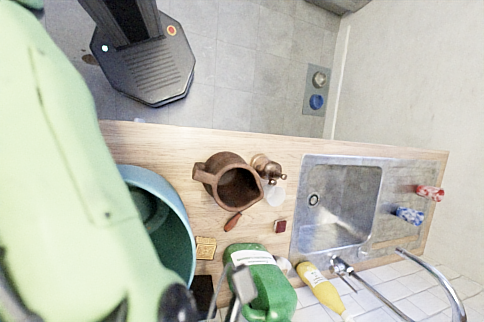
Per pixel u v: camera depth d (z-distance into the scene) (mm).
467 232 850
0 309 74
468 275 843
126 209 113
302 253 685
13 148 87
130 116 1179
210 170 390
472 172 840
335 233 854
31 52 108
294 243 656
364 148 699
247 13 1317
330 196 913
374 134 1282
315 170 850
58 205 88
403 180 827
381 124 1238
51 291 75
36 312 73
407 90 1097
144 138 435
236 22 1302
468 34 863
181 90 1030
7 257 77
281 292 409
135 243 106
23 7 126
